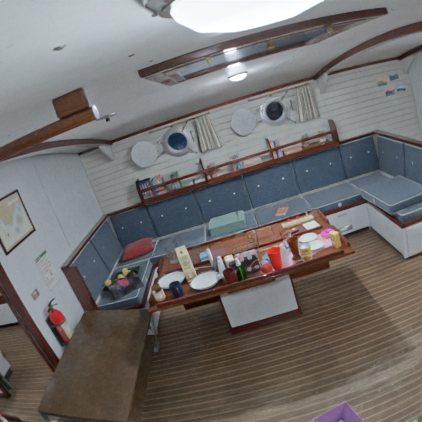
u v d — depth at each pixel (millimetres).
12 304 2243
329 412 1557
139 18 265
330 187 4111
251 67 2216
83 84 682
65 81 515
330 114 3986
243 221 3760
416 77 3672
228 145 4080
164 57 747
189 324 3193
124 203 4269
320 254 2223
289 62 2525
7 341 3751
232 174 3983
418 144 3022
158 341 3070
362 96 3921
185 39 552
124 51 446
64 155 3672
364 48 2339
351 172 4095
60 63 334
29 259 2500
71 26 202
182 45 630
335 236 2200
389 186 3302
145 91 1716
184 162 4130
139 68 799
